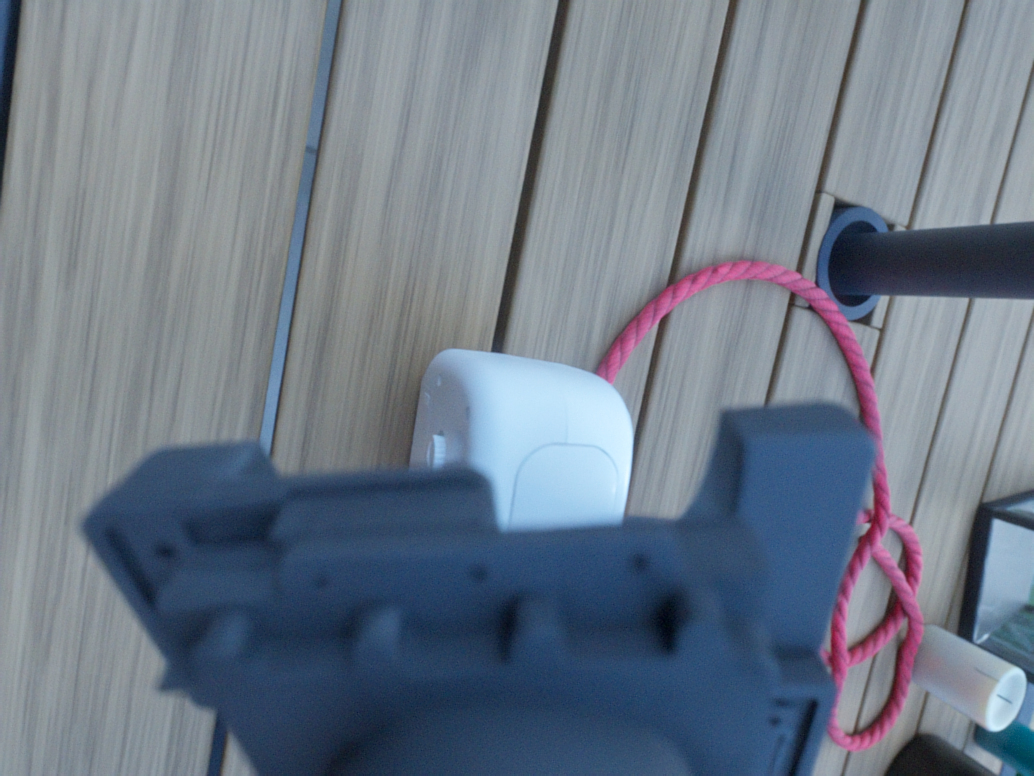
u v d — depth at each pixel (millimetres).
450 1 227
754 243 316
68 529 202
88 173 188
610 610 73
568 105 255
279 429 227
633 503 311
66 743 213
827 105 322
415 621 74
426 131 232
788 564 94
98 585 209
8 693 203
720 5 281
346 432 238
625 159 272
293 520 76
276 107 208
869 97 335
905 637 442
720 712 75
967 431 442
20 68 177
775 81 303
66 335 193
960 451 443
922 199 372
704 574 70
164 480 86
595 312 280
